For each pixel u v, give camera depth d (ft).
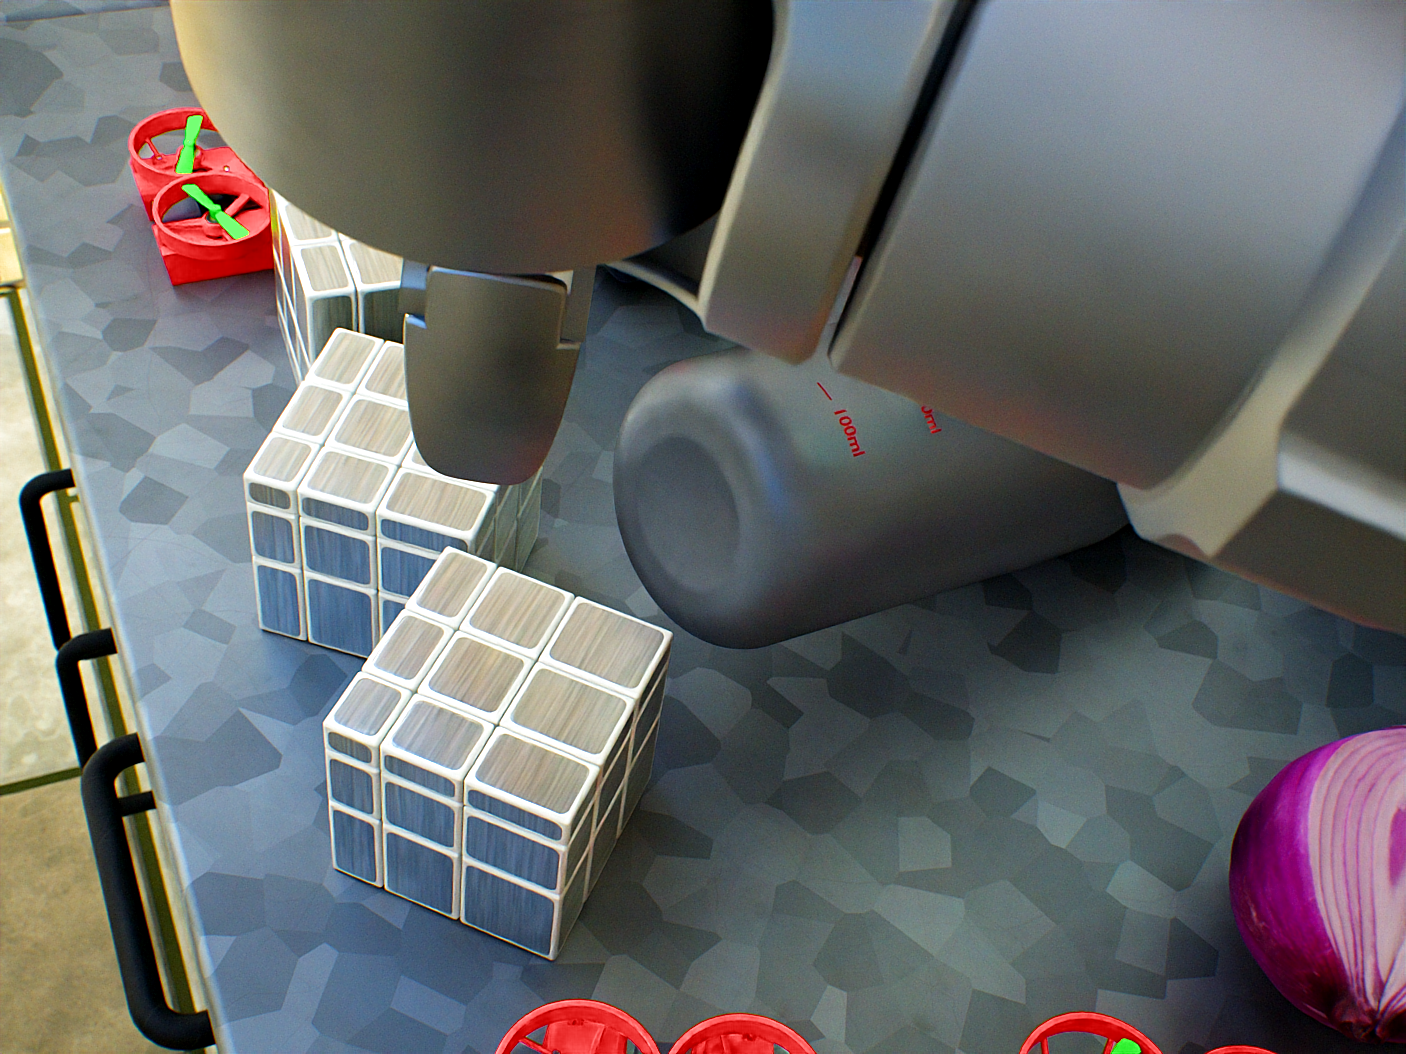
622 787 1.338
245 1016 1.271
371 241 0.487
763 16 0.430
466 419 0.849
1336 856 1.273
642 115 0.438
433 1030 1.281
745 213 0.411
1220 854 1.467
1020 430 0.458
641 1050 1.239
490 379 0.827
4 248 5.864
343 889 1.349
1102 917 1.412
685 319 1.839
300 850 1.367
